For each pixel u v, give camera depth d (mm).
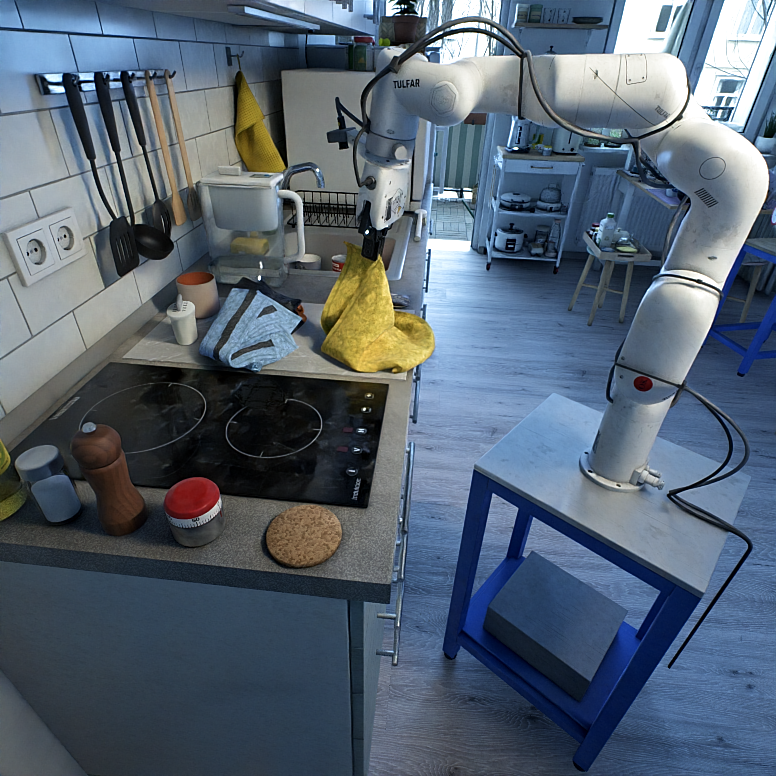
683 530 849
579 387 2542
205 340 910
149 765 948
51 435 729
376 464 702
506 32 641
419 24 2137
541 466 974
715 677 1352
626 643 1272
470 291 3557
